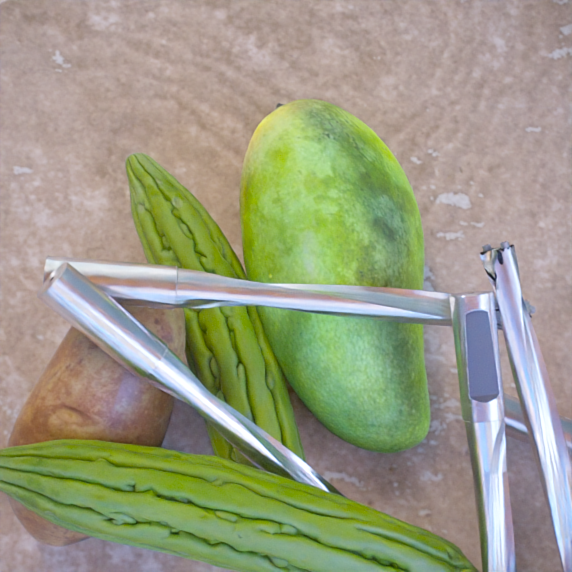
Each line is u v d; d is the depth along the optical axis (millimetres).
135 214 465
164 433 439
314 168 440
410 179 503
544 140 510
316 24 523
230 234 495
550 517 431
